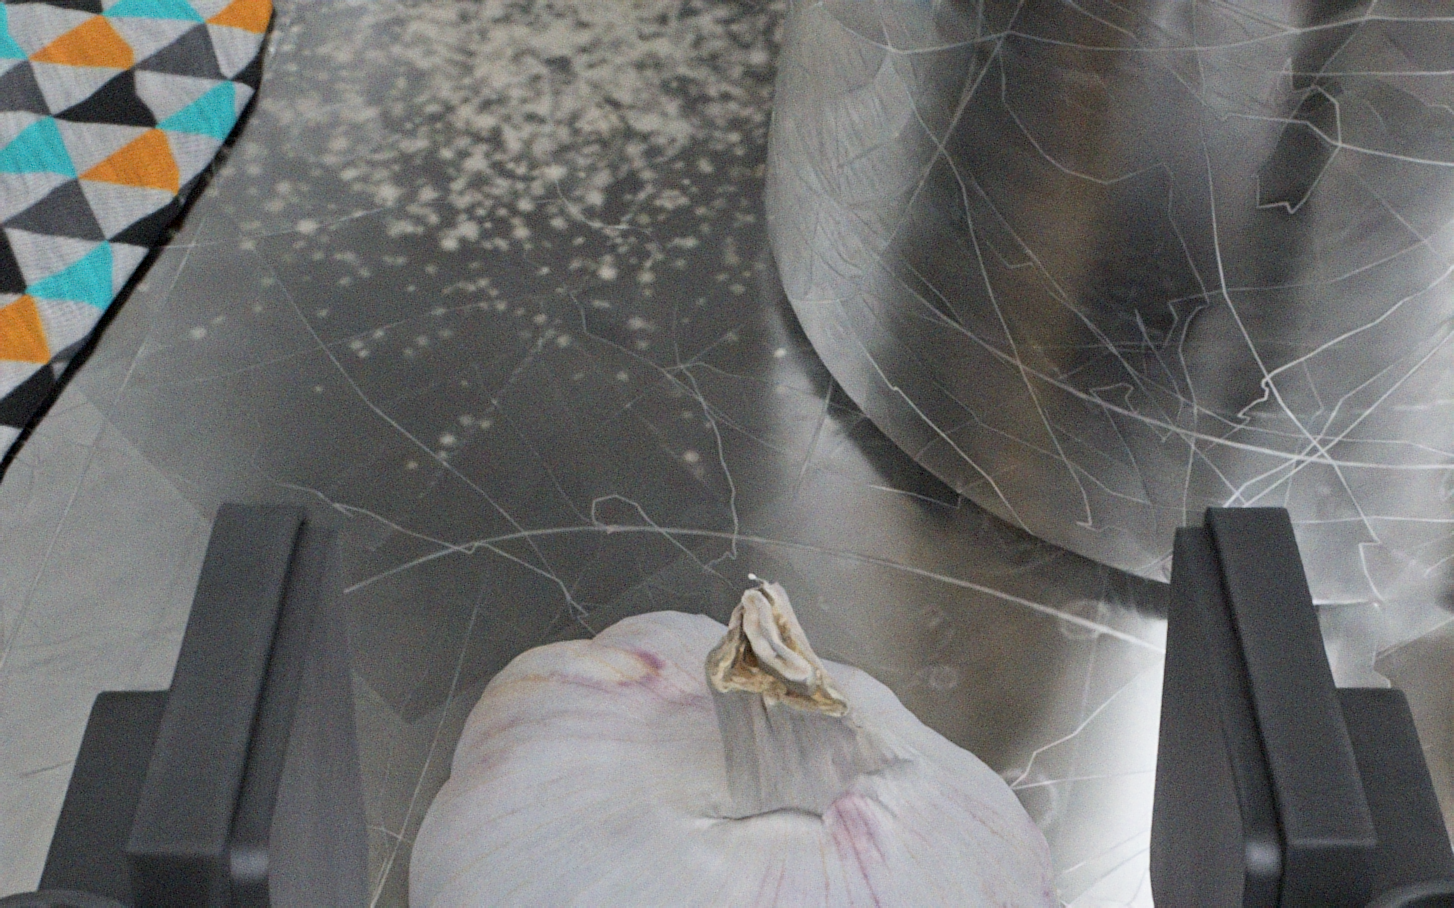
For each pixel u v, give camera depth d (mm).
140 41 365
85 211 349
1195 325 308
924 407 335
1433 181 291
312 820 192
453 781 271
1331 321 305
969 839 269
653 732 265
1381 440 317
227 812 174
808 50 329
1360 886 179
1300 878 178
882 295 330
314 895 193
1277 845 180
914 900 263
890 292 329
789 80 340
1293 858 177
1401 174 291
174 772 177
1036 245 309
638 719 267
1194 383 313
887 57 311
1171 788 212
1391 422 315
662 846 260
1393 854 190
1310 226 296
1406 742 200
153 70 363
